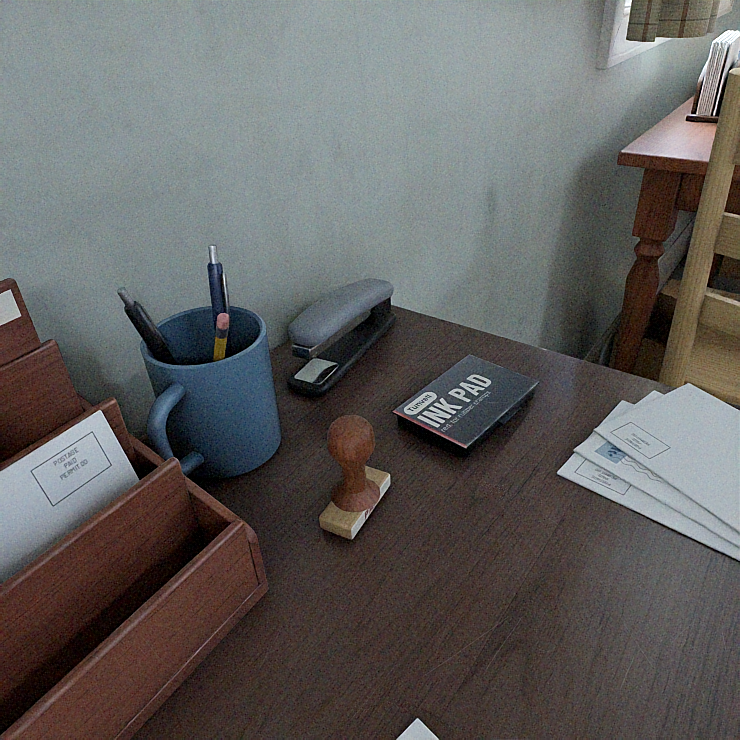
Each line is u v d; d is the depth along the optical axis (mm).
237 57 472
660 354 1375
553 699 297
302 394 512
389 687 306
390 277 745
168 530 333
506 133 884
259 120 508
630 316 1258
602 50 1076
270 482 430
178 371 380
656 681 302
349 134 605
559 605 339
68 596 289
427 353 558
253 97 496
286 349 575
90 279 428
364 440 360
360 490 386
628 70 1248
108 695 270
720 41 1144
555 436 456
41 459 299
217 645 329
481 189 872
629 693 298
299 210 579
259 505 412
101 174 412
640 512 390
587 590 346
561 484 415
